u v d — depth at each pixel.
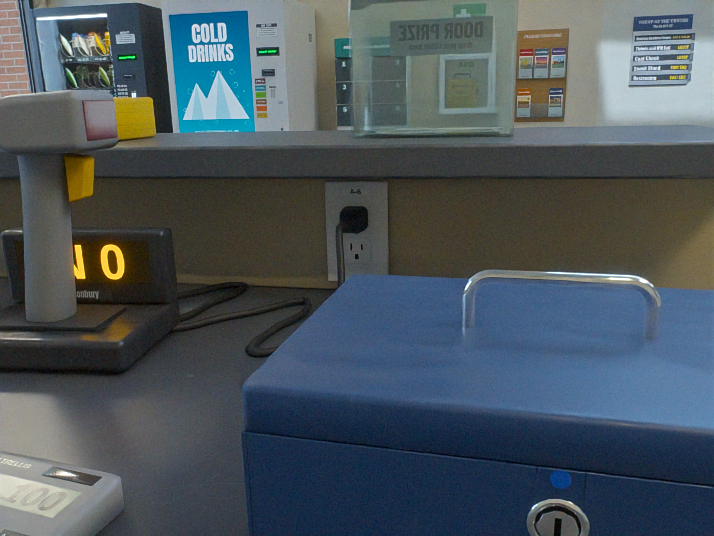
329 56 5.238
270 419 0.277
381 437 0.265
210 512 0.341
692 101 4.776
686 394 0.258
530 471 0.252
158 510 0.344
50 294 0.540
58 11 4.715
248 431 0.283
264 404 0.276
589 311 0.360
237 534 0.323
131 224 0.770
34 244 0.531
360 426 0.266
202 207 0.746
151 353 0.562
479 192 0.676
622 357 0.296
